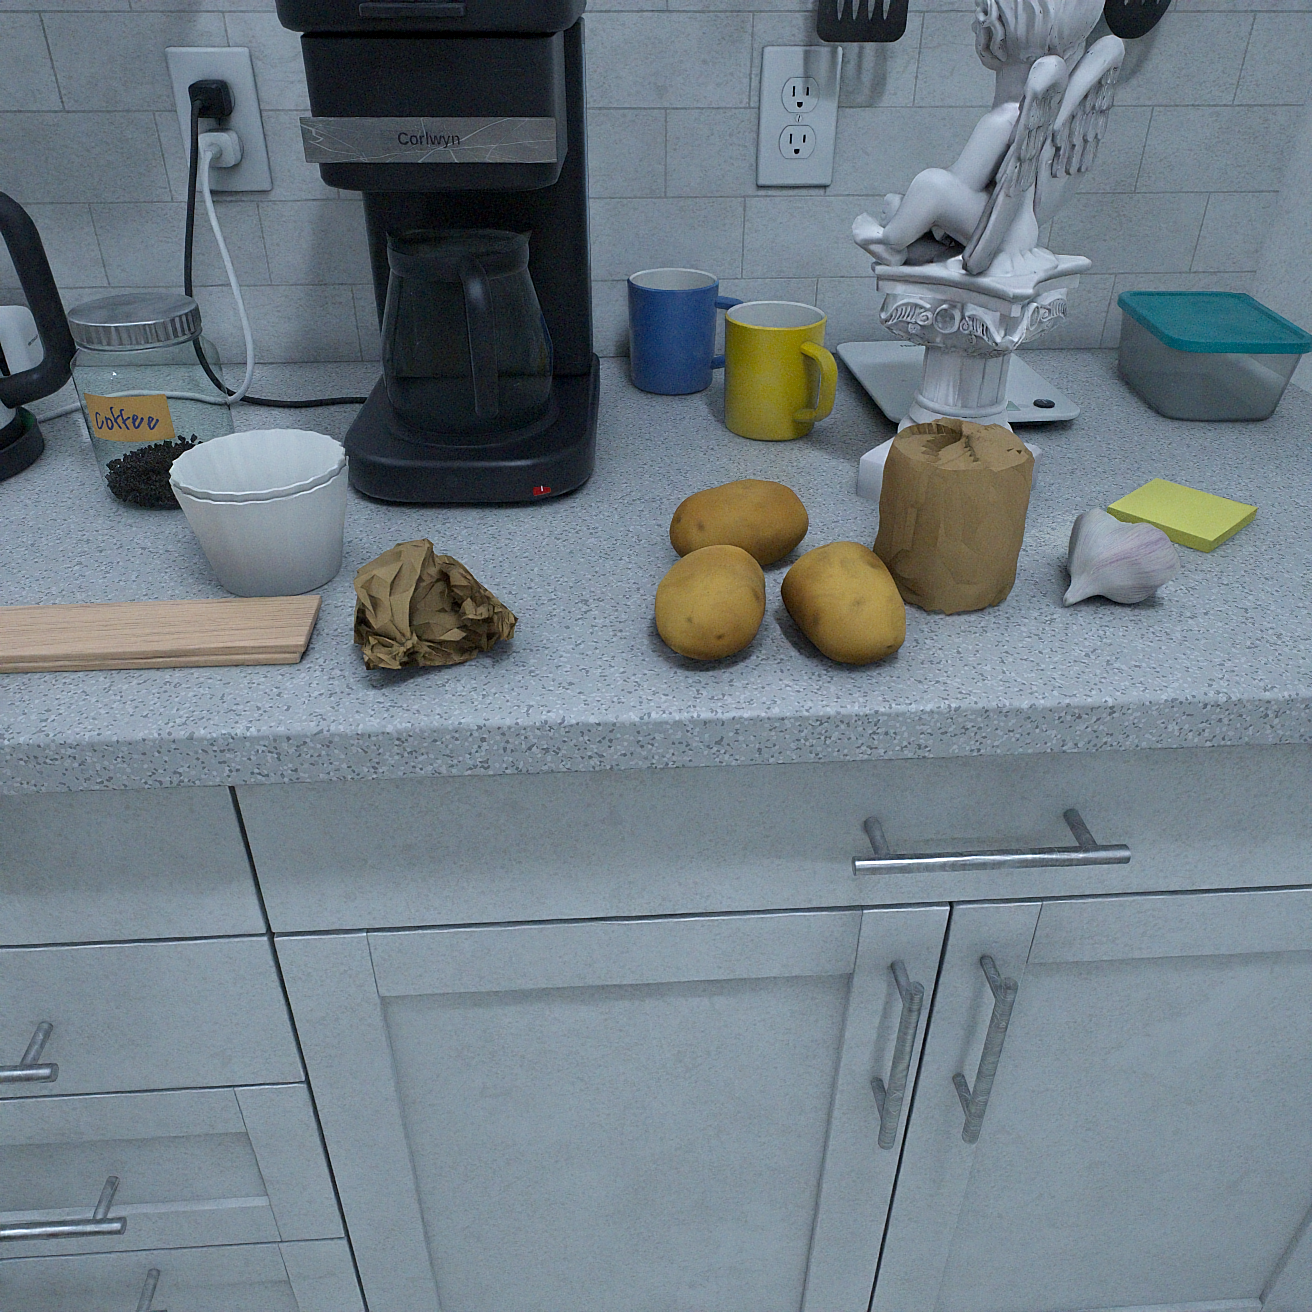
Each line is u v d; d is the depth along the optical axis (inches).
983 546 26.01
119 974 28.43
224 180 39.64
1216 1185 37.68
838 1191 35.83
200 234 40.76
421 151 27.21
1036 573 28.93
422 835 26.60
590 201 41.03
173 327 29.99
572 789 26.14
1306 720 24.70
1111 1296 41.26
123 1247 34.90
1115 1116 35.16
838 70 39.04
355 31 25.85
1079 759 26.68
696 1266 38.27
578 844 27.08
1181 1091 34.67
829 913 28.97
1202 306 40.27
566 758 23.91
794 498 28.46
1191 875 29.07
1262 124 41.13
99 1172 33.28
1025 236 28.59
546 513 31.95
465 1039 31.14
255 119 38.66
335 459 28.33
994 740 24.42
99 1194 33.86
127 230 40.52
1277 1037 33.52
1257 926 30.32
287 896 27.37
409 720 23.33
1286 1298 41.58
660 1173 35.19
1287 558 29.69
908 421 32.09
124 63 37.68
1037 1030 32.59
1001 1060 33.24
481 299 28.41
